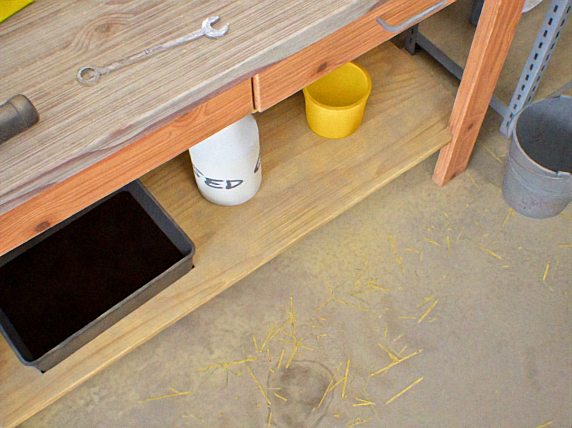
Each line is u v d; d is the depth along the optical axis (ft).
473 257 5.841
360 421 5.134
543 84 6.400
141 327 4.763
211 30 3.076
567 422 5.125
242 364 5.368
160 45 3.033
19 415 4.455
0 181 2.690
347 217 6.052
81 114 2.861
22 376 4.589
